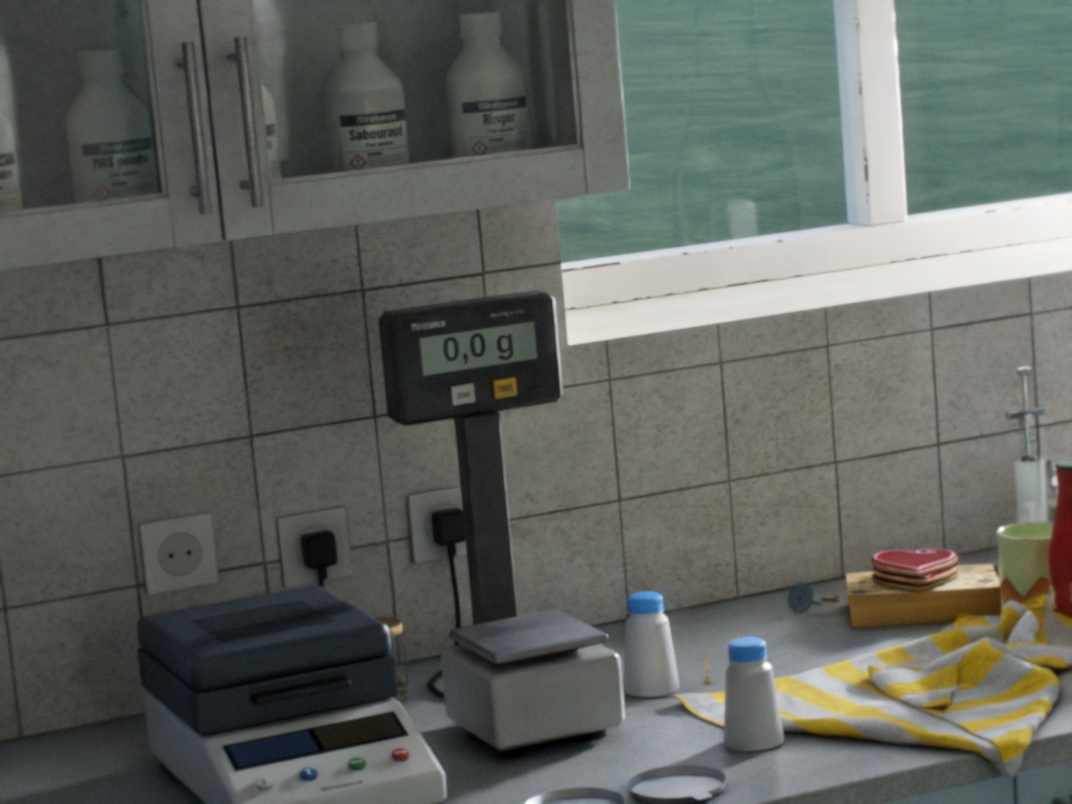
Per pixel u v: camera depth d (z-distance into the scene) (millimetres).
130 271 2949
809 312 3302
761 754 2696
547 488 3190
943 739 2657
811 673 2943
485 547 2852
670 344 3230
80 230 2596
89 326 2939
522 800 2616
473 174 2753
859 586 3168
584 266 3460
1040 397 3456
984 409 3424
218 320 2997
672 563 3272
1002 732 2666
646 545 3254
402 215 2728
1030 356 3442
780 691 2898
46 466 2941
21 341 2911
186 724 2678
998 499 3451
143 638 2775
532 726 2740
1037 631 2967
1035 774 2748
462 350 2801
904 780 2613
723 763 2678
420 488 3124
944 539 3426
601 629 3221
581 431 3198
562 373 3177
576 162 2798
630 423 3223
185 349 2987
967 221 3681
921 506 3406
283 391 3040
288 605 2791
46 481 2943
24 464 2931
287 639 2656
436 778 2597
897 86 3608
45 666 2971
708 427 3266
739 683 2702
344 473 3083
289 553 3060
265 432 3038
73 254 2597
